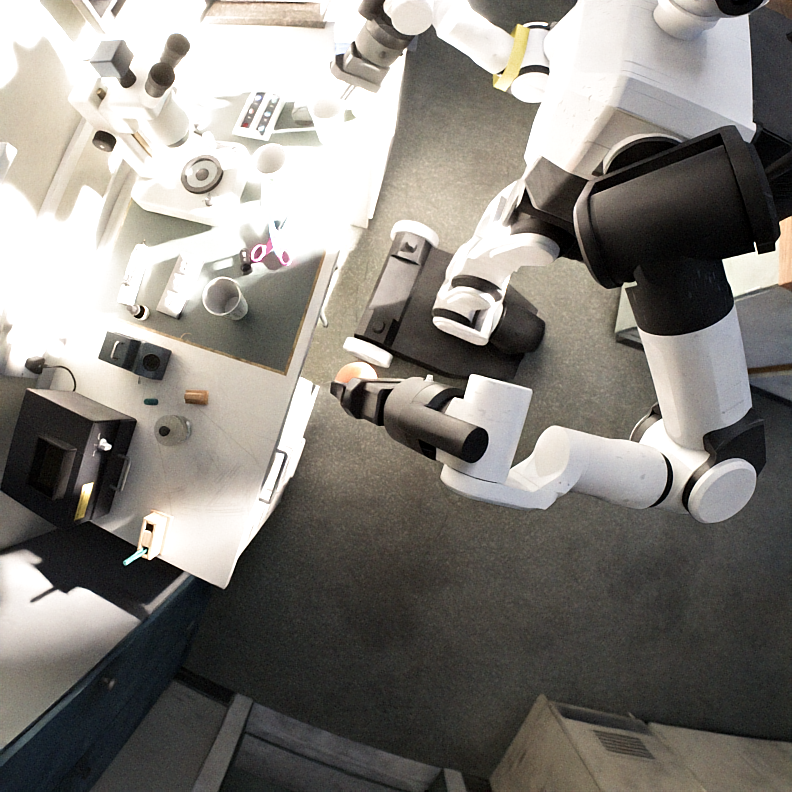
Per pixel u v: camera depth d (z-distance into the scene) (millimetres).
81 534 1207
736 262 747
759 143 222
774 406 1157
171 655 1248
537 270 1512
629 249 265
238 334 879
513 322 1196
